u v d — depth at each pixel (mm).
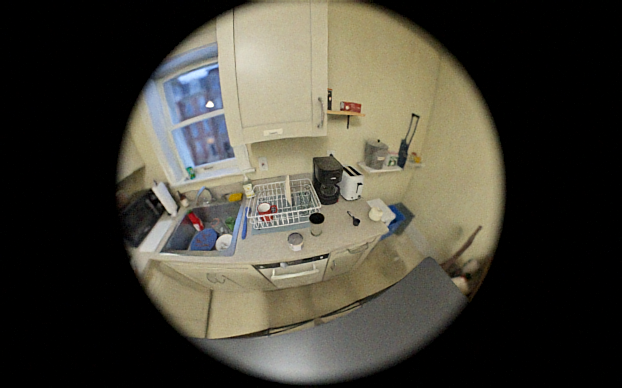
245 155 796
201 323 488
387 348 129
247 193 851
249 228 656
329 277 995
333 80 642
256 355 128
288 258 523
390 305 223
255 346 147
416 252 1240
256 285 813
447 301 169
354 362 118
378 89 711
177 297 427
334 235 628
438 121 840
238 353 122
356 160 1054
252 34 231
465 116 540
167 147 586
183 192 785
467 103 477
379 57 552
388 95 747
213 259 460
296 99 437
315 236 624
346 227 669
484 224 481
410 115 881
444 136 823
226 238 732
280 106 440
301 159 937
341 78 639
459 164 720
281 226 673
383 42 474
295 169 973
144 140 439
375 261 1259
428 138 1032
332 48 501
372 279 1076
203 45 299
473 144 540
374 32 427
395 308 212
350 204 832
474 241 556
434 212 1076
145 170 546
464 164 667
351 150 986
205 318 557
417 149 1151
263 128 469
